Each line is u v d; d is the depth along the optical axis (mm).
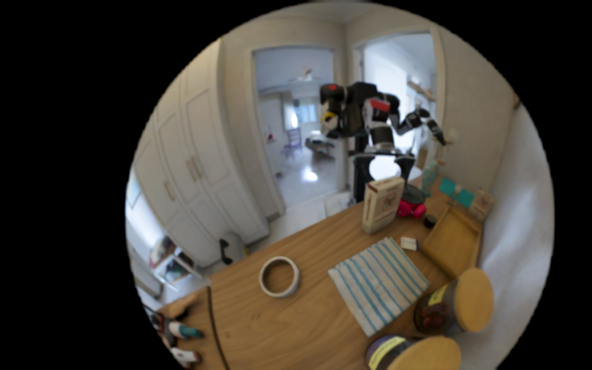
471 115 259
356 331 156
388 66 675
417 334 131
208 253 834
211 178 587
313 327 162
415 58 596
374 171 1783
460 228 291
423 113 377
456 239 264
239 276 219
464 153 453
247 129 736
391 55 612
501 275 73
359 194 776
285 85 2318
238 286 201
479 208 294
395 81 877
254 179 1080
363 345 135
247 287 204
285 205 1626
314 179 2226
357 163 240
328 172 2420
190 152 338
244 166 933
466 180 520
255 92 574
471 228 274
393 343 89
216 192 674
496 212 210
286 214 1566
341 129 325
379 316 167
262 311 172
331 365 107
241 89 425
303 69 1484
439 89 316
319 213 1555
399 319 162
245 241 1104
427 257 247
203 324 92
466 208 372
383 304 185
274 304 187
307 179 2245
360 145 555
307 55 881
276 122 3325
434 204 390
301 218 1503
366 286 214
